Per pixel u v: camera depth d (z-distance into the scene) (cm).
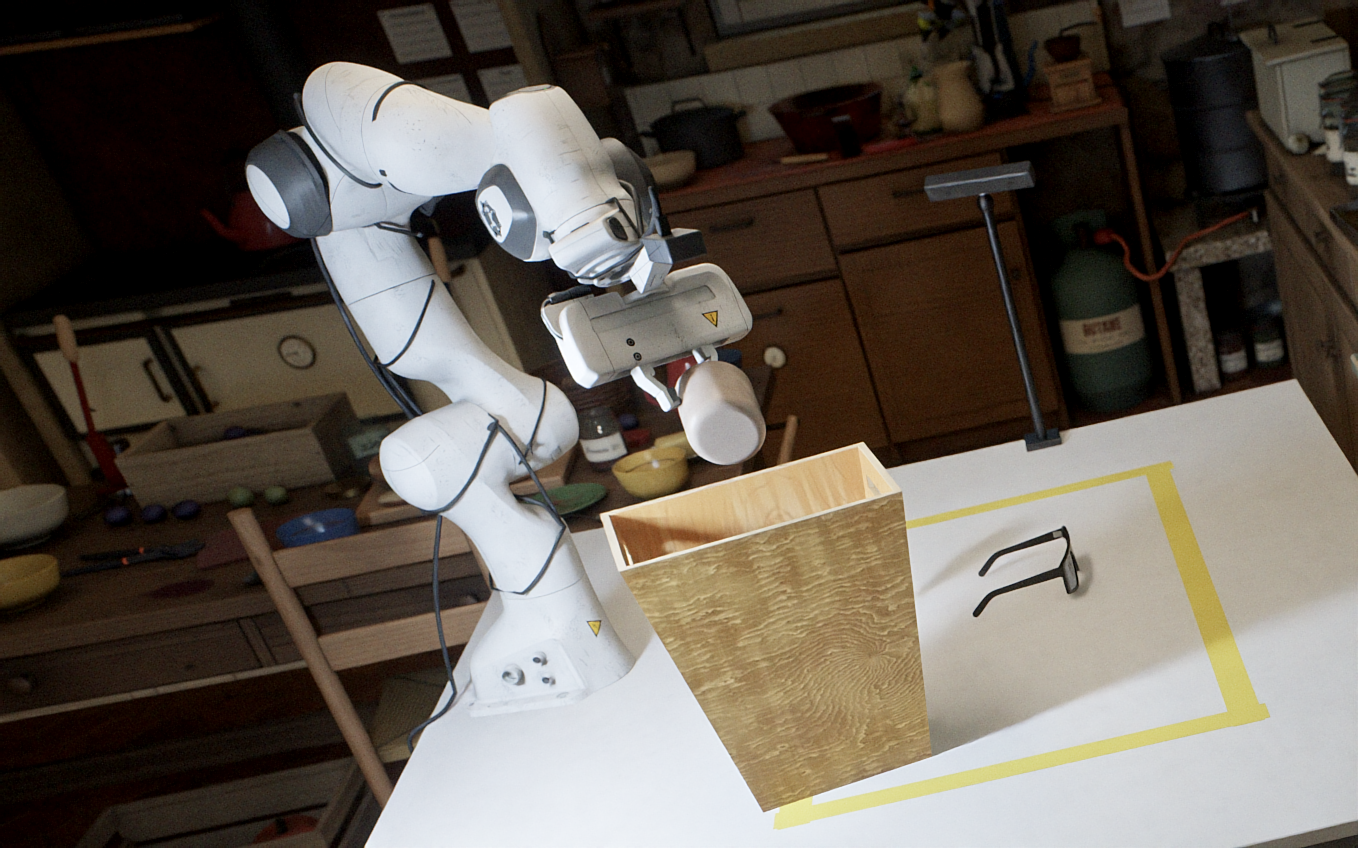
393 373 539.7
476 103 572.4
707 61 571.4
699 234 185.0
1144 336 582.2
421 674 373.9
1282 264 487.5
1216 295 626.2
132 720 500.1
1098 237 567.3
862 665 209.9
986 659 240.3
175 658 343.1
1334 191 395.5
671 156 545.7
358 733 340.5
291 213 217.1
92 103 563.7
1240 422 301.9
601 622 253.5
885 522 202.4
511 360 543.9
